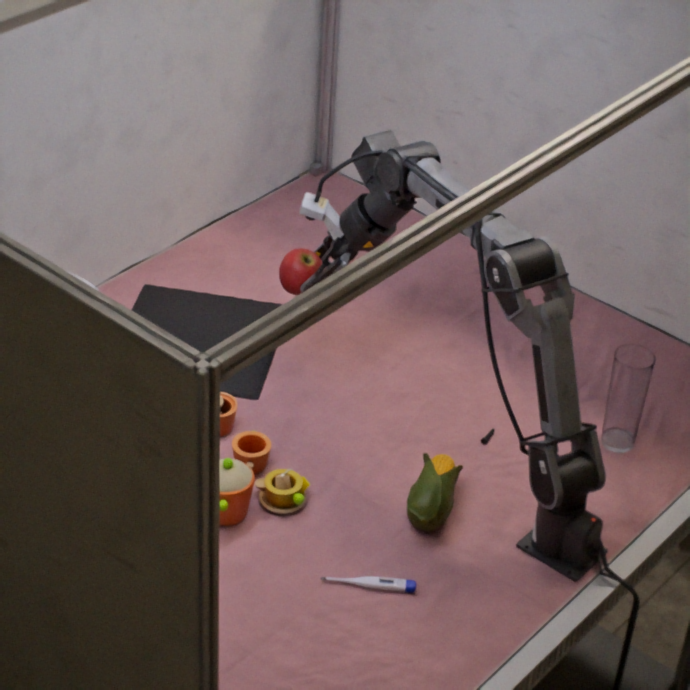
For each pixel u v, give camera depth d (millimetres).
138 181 2516
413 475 2215
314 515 2137
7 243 1282
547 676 2818
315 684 1897
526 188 1432
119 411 1249
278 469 2154
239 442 2197
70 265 2480
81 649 1485
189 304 2506
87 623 1453
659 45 2304
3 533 1482
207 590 1296
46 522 1415
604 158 2460
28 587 1495
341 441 2266
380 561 2073
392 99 2716
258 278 2588
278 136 2758
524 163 1436
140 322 1203
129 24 2343
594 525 2042
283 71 2689
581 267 2591
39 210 2369
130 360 1204
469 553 2095
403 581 2031
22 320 1286
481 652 1954
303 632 1963
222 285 2565
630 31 2325
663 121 2358
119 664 1447
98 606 1423
